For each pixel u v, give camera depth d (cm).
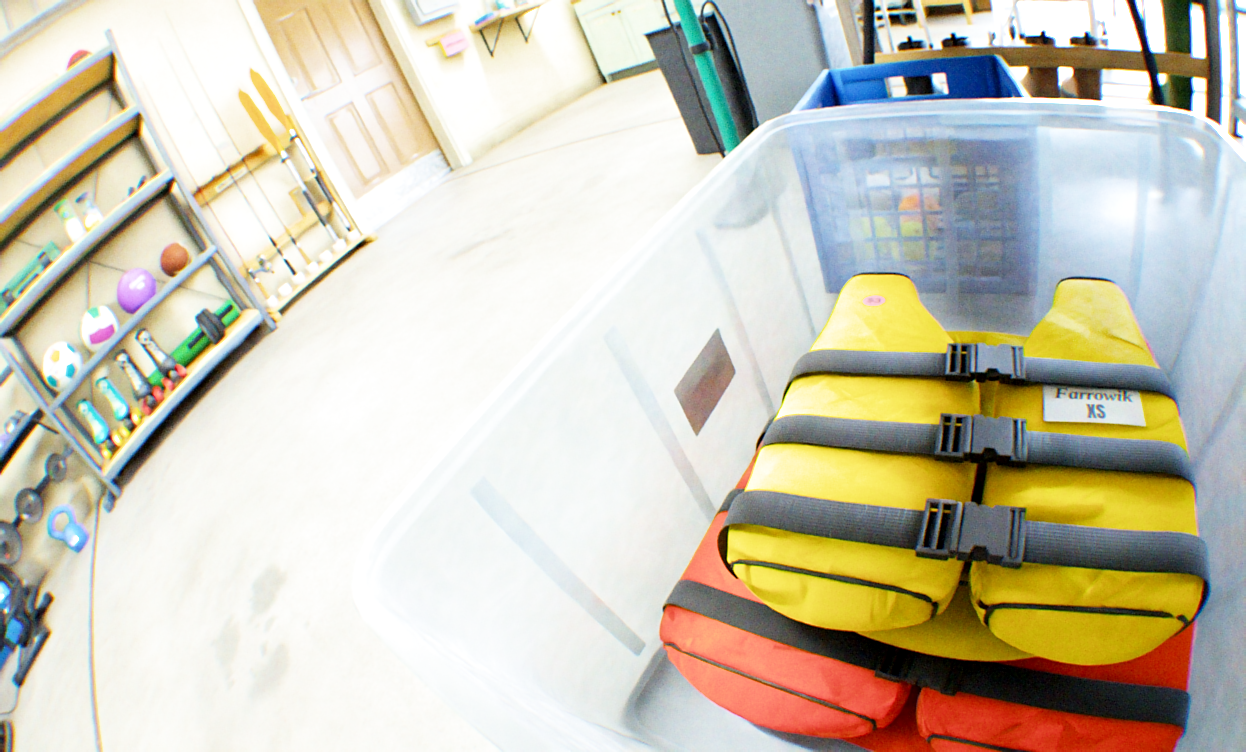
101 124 143.7
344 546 73.4
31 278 110.8
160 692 57.1
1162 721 16.1
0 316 110.8
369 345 136.4
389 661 53.6
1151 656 19.8
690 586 39.8
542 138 299.6
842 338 40.6
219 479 112.7
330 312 184.7
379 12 267.5
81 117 132.8
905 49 95.3
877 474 29.7
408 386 107.0
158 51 158.4
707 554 42.2
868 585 25.3
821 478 31.1
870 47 85.4
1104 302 32.2
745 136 145.1
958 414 29.1
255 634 63.4
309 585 68.8
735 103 138.5
